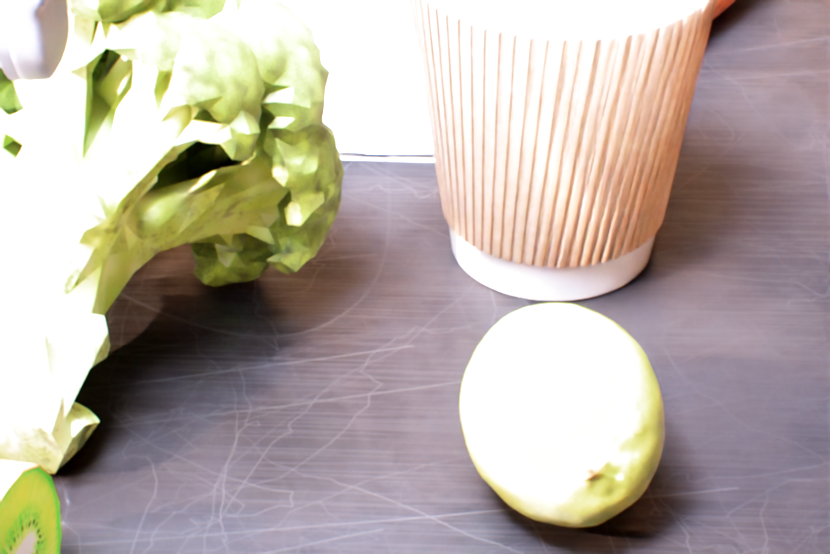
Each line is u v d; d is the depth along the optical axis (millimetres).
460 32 623
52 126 615
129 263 627
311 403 640
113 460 618
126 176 602
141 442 625
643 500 601
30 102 622
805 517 594
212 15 619
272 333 671
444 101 651
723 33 838
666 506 599
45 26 467
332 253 709
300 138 632
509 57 616
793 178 746
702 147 764
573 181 647
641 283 692
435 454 619
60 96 615
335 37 829
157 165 607
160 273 700
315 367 655
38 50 464
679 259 704
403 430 629
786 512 596
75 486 609
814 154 759
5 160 642
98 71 645
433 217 727
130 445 624
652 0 689
